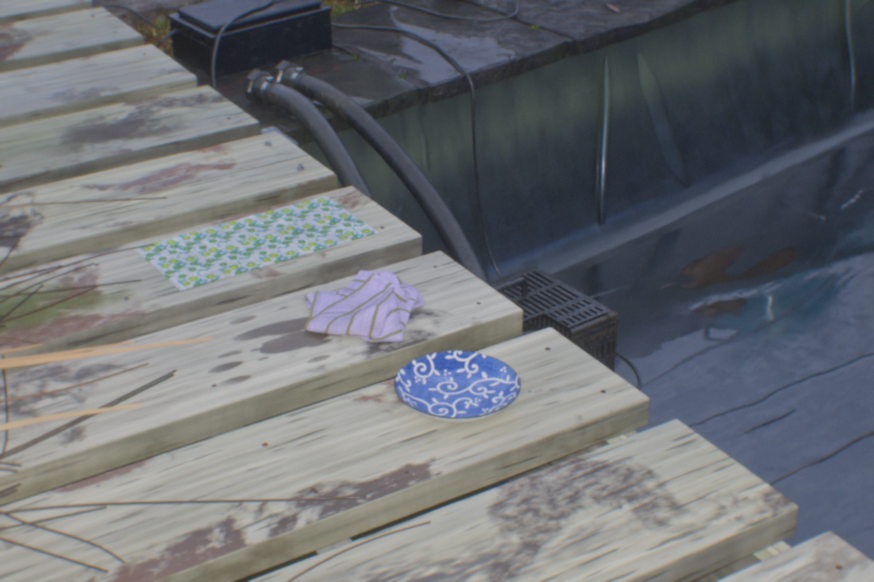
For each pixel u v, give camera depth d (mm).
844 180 4069
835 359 3275
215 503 1840
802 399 3138
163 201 2568
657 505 1838
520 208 3574
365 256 2417
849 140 4299
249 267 2362
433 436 1966
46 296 2280
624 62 3746
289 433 1970
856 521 2783
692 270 3626
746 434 3025
